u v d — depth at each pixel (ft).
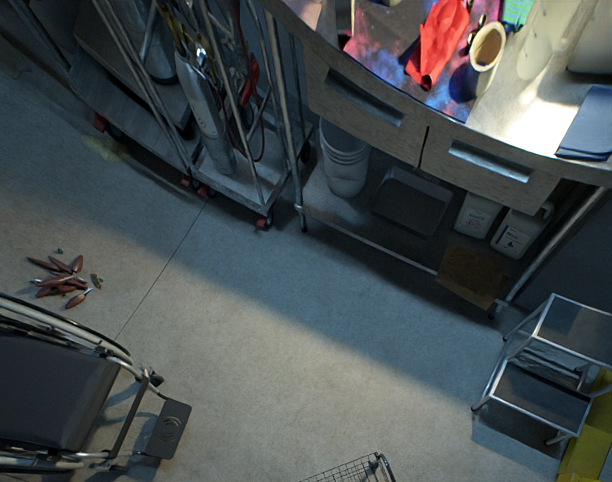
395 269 7.203
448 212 6.712
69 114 7.571
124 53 5.801
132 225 7.258
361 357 6.819
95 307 6.909
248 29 6.985
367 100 4.520
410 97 4.285
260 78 7.388
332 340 6.878
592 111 4.182
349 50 4.338
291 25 4.468
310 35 4.414
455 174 4.716
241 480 6.313
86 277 7.019
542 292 6.361
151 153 7.549
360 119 4.738
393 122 4.480
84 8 6.930
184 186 7.132
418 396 6.682
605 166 4.123
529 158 4.227
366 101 4.518
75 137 7.508
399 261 7.240
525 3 4.345
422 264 6.496
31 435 4.797
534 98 4.267
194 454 6.391
